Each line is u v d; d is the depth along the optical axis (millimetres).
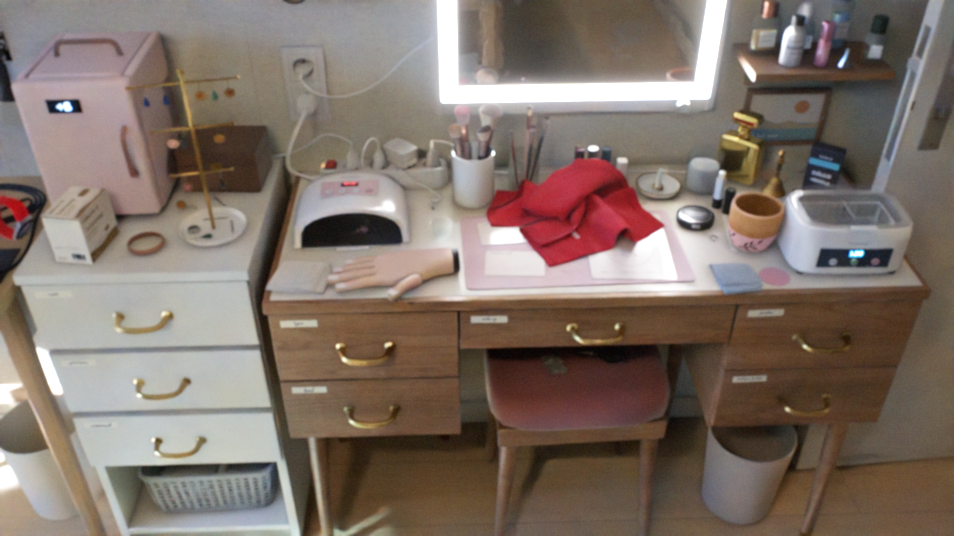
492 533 2007
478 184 1674
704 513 2051
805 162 1852
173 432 1701
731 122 1809
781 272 1532
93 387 1624
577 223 1620
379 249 1596
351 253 1586
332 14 1647
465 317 1504
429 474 2147
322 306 1474
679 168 1832
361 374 1574
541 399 1710
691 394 2269
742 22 1683
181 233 1546
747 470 1898
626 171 1711
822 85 1767
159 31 1655
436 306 1482
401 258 1517
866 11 1679
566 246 1593
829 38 1577
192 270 1477
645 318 1519
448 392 1607
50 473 1936
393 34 1674
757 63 1625
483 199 1698
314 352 1539
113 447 1720
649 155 1849
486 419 2282
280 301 1475
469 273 1532
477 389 2233
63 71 1474
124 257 1508
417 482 2127
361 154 1824
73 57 1522
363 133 1796
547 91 1715
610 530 2013
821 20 1686
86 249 1472
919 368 1976
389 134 1799
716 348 1637
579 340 1495
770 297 1495
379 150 1741
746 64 1630
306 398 1604
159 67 1616
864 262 1502
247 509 1939
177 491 1883
